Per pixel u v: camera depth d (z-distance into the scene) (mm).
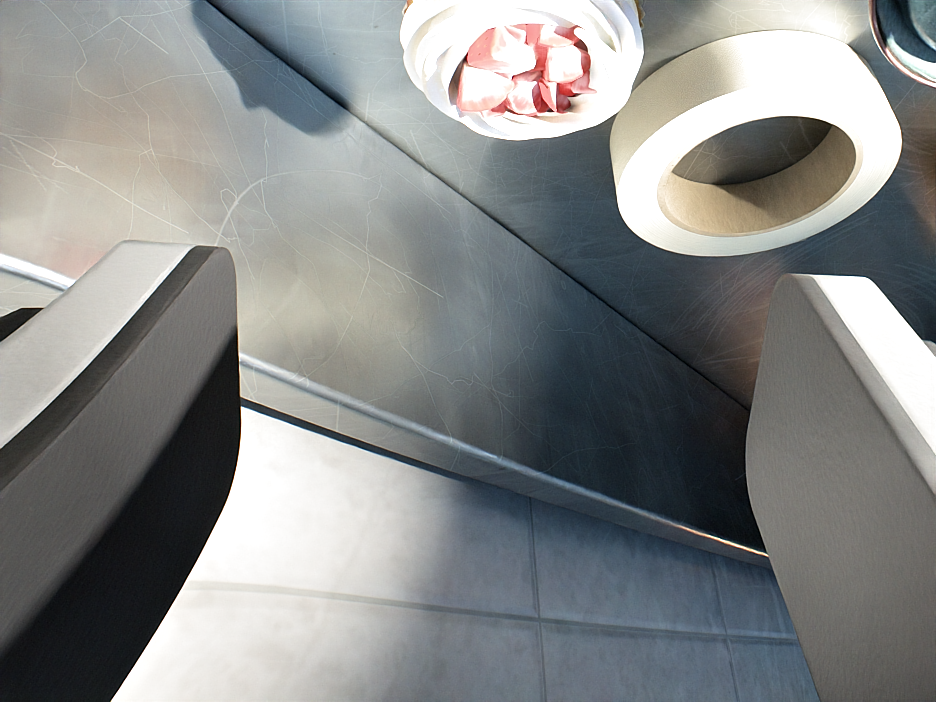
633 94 290
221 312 56
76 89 172
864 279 64
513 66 202
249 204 210
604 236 361
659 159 283
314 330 213
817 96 273
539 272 350
